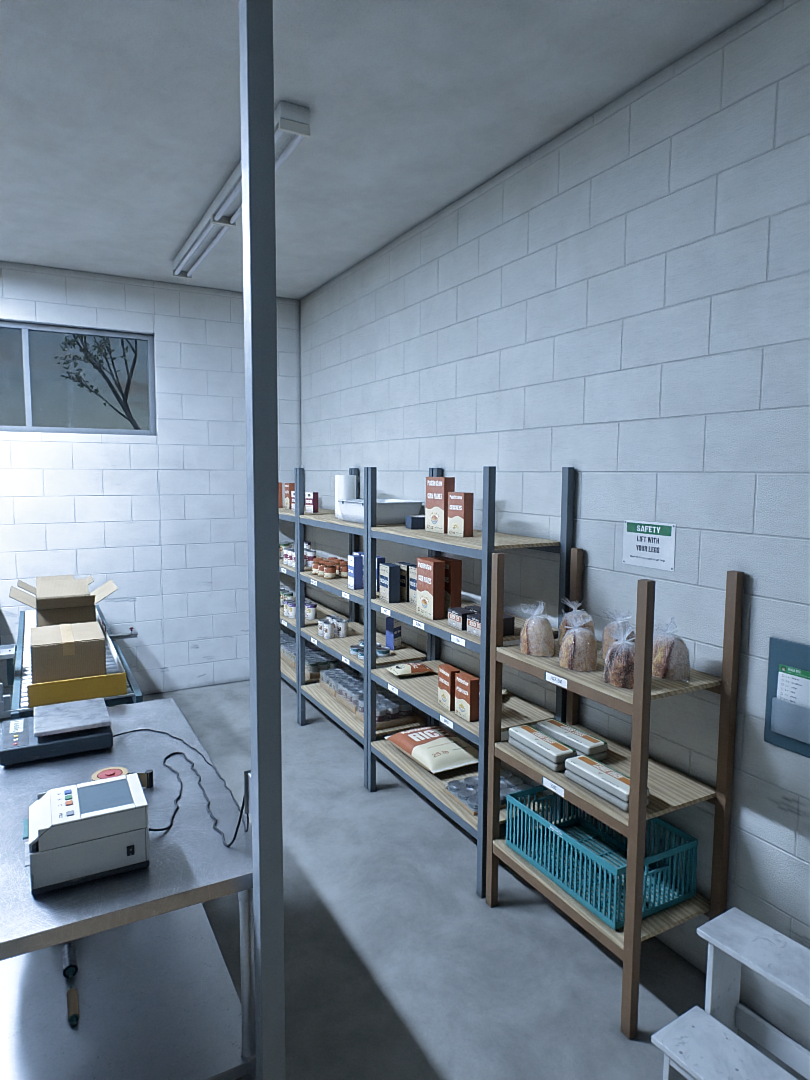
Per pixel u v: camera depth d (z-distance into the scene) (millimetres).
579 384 2943
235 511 5788
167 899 1651
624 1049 2169
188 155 3204
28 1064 1815
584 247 2885
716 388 2358
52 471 5107
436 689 3481
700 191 2382
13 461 4981
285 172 3381
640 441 2661
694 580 2468
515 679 3425
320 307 5489
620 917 2351
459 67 2495
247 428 1578
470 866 3171
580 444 2953
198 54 2425
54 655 3043
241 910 1799
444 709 3189
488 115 2829
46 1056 1840
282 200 3731
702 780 2472
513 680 3440
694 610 2473
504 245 3363
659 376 2569
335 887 3005
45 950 2246
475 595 3708
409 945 2640
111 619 5392
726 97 2281
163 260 4811
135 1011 1995
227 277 5226
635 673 2120
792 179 2097
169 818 2020
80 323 5111
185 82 2601
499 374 3440
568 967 2527
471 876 3092
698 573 2452
